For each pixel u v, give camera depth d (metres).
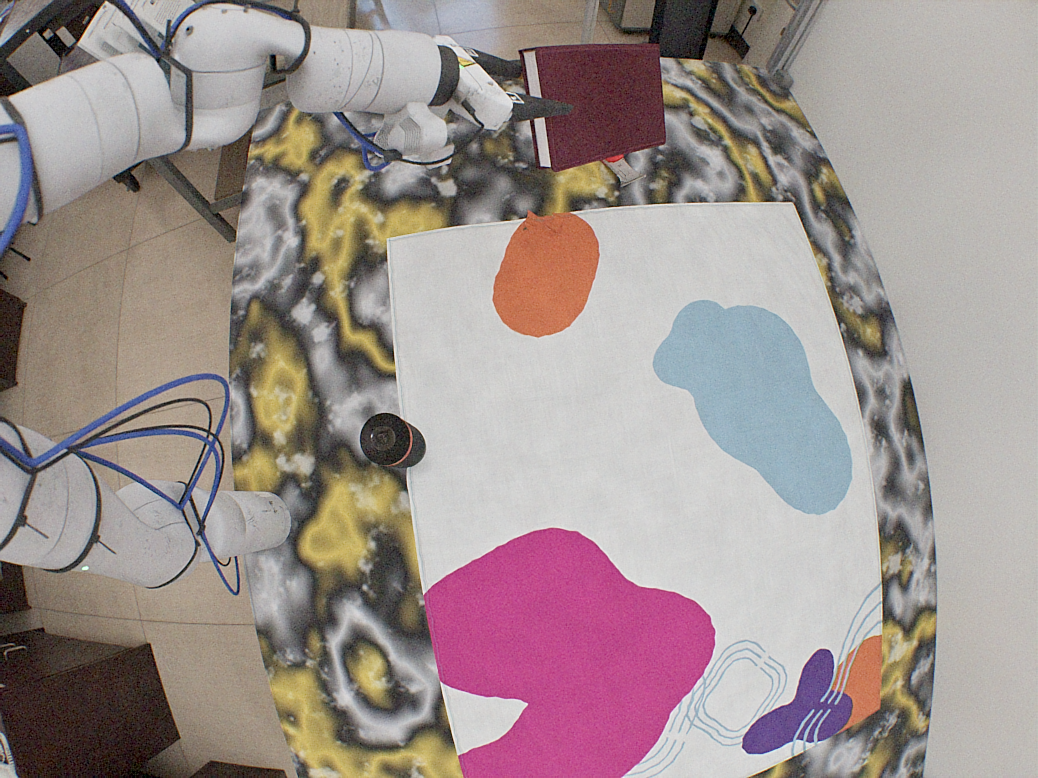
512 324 0.738
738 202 0.800
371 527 0.663
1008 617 0.410
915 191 0.611
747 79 0.896
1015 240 0.408
